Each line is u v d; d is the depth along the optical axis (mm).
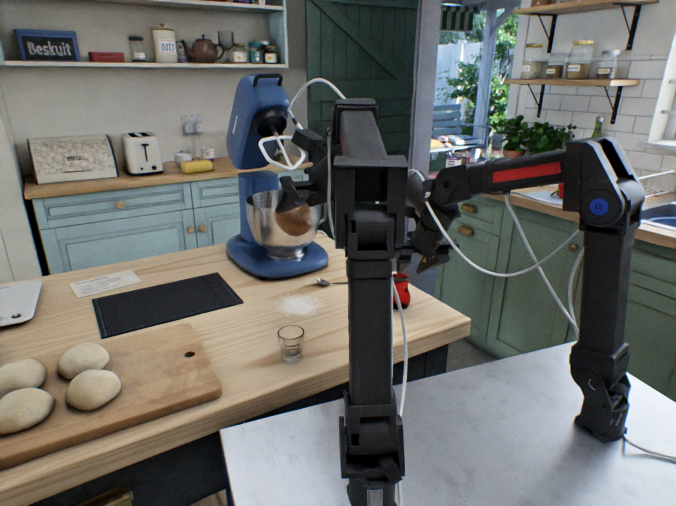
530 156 716
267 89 1198
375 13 3012
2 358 897
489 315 2342
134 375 812
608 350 696
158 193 2388
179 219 2477
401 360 955
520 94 2622
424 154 3636
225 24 2714
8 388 745
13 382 748
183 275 1251
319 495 640
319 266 1261
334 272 1268
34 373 771
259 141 1187
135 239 2395
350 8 2907
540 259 2031
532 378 879
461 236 2413
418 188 893
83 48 2406
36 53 2158
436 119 6734
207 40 2542
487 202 2215
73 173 2281
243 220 1400
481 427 760
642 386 860
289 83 3030
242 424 766
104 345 900
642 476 672
